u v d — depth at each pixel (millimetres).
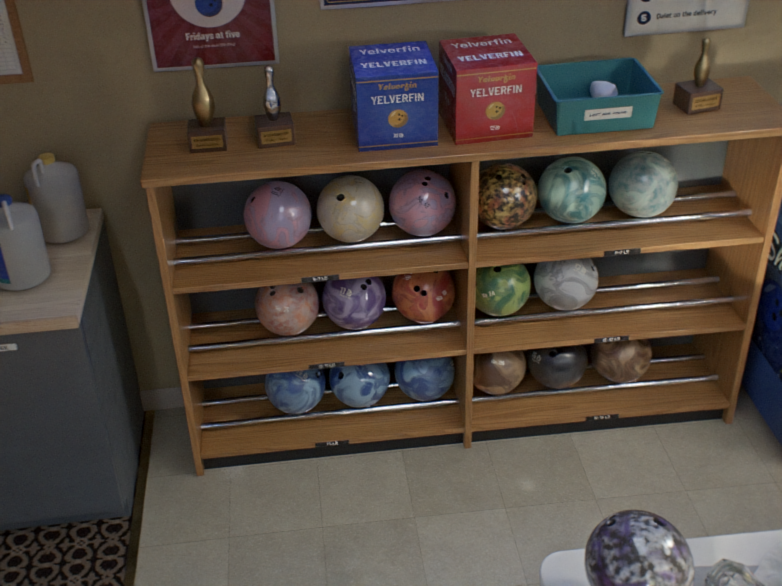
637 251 3189
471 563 3161
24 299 2883
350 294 3281
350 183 3120
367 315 3306
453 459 3536
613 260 3627
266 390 3520
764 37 3239
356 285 3290
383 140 2934
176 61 3059
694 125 3011
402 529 3282
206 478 3502
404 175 3183
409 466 3515
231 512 3369
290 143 2992
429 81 2848
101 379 3069
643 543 1991
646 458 3513
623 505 3339
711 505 3330
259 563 3189
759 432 3605
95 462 3136
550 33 3152
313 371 3496
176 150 2994
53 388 2962
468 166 2994
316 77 3148
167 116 3167
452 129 2978
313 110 3208
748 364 3696
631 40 3195
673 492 3381
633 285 3554
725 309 3474
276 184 3126
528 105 2928
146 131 3187
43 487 3169
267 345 3390
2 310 2843
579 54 3201
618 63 3149
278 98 2939
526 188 3145
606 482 3425
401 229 3321
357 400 3498
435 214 3119
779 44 3259
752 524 3261
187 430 3706
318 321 3492
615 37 3183
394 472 3493
